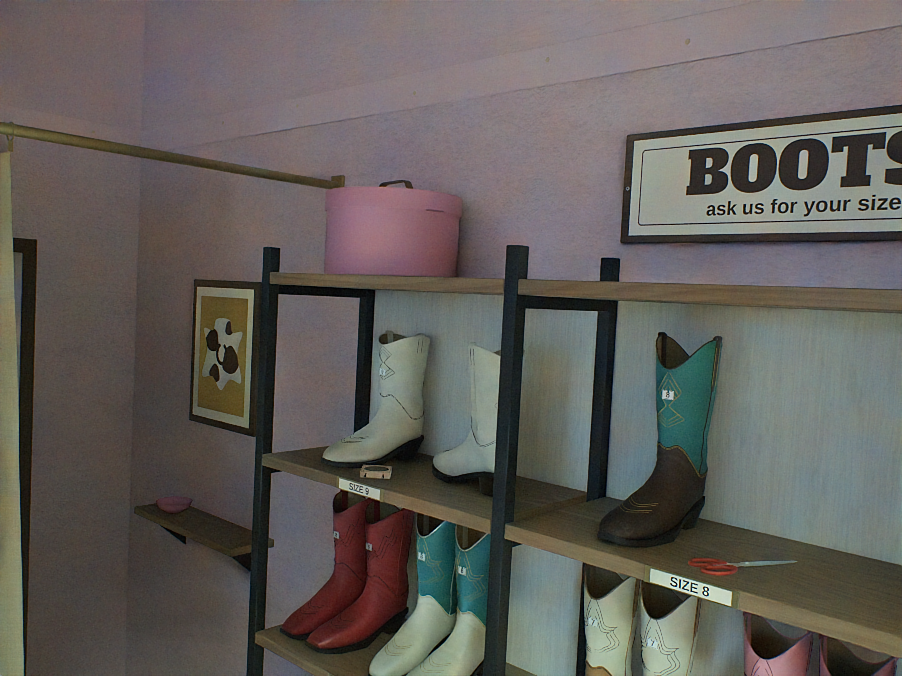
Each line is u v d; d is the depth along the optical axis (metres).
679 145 1.583
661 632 1.462
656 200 1.616
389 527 1.972
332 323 2.347
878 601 1.163
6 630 1.734
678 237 1.585
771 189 1.463
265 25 2.558
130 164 3.090
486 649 1.500
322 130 2.376
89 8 2.936
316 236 2.396
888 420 1.357
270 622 2.555
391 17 2.170
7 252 1.694
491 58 1.936
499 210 1.929
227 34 2.704
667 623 1.457
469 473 1.723
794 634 1.461
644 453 1.663
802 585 1.215
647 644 1.478
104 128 3.002
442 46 2.049
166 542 2.993
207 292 2.754
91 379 3.039
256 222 2.602
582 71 1.764
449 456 1.768
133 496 3.165
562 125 1.807
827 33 1.423
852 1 1.395
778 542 1.438
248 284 2.591
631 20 1.686
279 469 1.932
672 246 1.629
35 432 2.906
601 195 1.739
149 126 3.065
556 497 1.688
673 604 1.569
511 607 1.897
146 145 3.077
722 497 1.551
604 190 1.734
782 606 1.136
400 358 1.939
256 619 2.002
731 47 1.540
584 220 1.769
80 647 3.081
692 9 1.595
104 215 3.031
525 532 1.439
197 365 2.799
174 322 2.951
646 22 1.663
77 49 2.915
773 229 1.461
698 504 1.496
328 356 2.359
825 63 1.431
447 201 1.815
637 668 1.675
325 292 2.091
